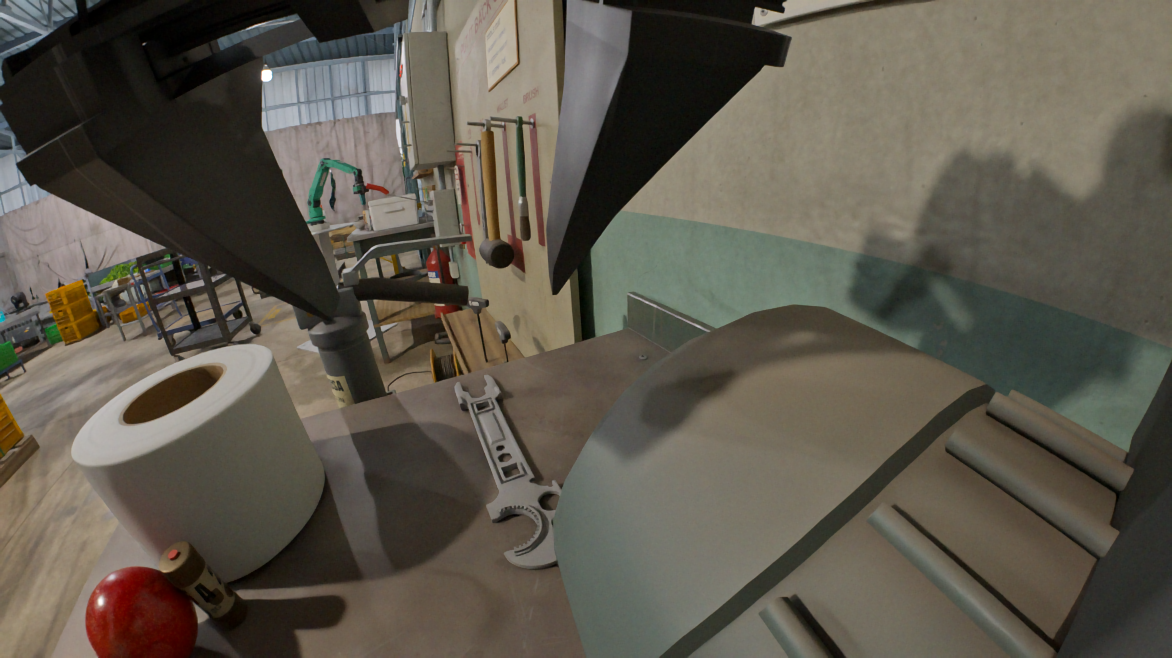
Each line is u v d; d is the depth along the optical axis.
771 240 0.288
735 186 0.307
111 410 0.130
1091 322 0.101
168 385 0.174
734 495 0.059
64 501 0.760
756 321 0.095
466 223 1.416
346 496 0.226
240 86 0.060
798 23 0.207
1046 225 0.116
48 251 3.309
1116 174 0.078
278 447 0.184
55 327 2.827
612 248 0.516
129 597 0.074
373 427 0.304
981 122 0.132
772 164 0.268
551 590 0.171
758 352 0.083
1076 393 0.110
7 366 1.603
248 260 0.064
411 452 0.275
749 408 0.071
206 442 0.135
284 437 0.192
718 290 0.357
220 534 0.137
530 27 0.493
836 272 0.243
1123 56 0.057
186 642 0.087
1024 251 0.129
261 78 0.067
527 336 0.865
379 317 2.307
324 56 5.751
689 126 0.057
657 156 0.063
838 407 0.061
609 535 0.074
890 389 0.060
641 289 0.476
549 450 0.279
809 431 0.060
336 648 0.126
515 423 0.312
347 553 0.182
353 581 0.164
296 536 0.186
